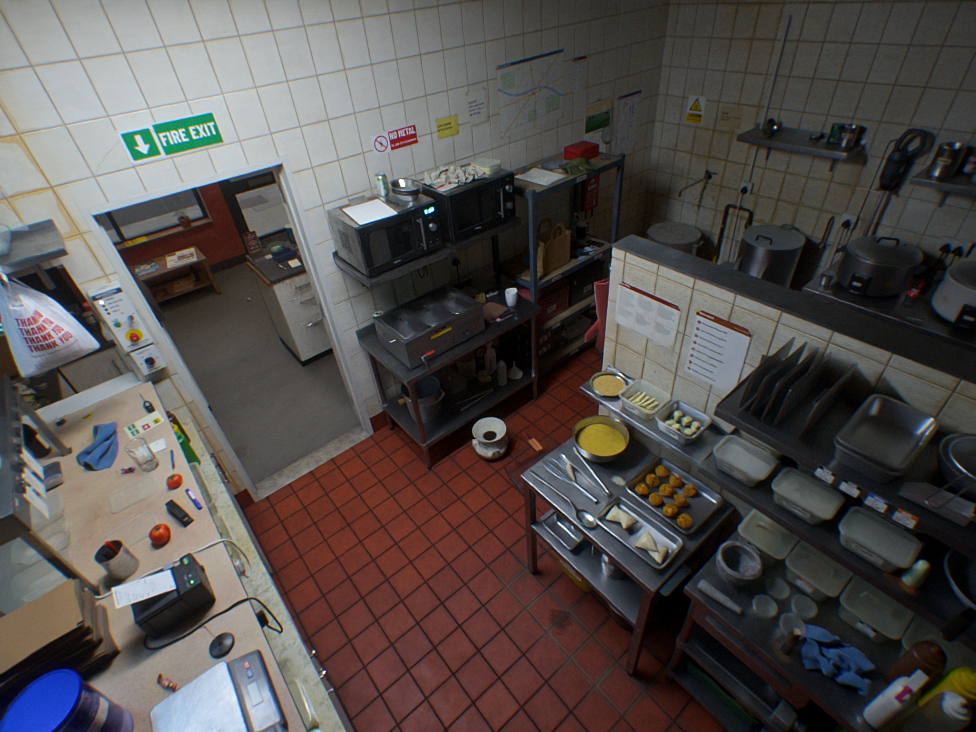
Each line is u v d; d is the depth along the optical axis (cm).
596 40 350.8
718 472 172.1
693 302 185.4
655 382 219.5
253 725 132.0
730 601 180.3
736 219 406.3
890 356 142.1
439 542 306.9
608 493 220.9
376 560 300.9
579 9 330.3
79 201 213.0
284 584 293.8
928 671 145.8
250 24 223.1
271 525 326.2
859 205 342.4
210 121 229.3
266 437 389.1
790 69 338.6
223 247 610.3
